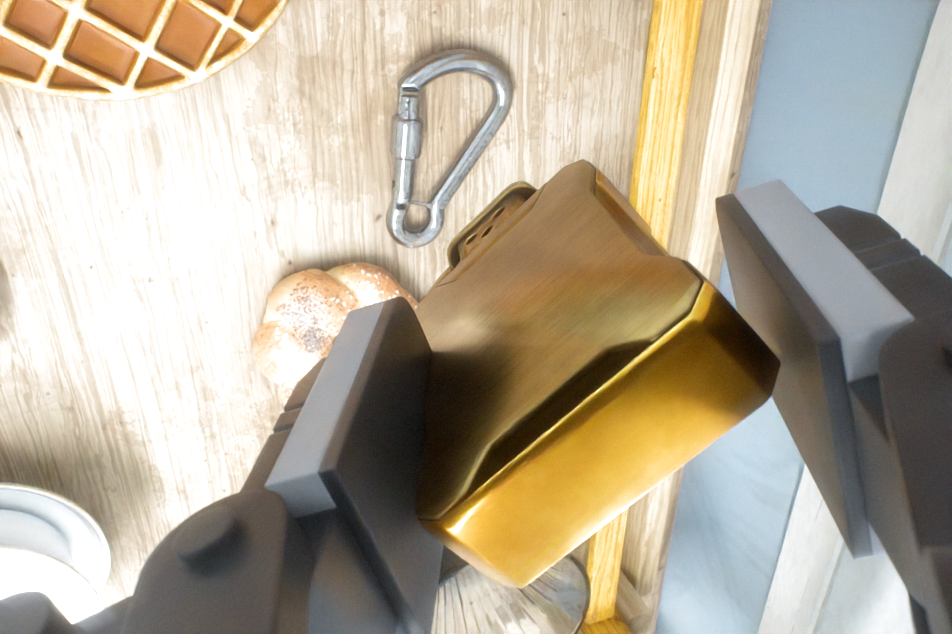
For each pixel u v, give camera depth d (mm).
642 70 397
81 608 351
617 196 103
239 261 365
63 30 283
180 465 405
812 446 69
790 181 421
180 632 50
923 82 331
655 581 614
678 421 69
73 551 387
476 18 353
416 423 86
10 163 311
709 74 387
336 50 337
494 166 391
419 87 344
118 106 316
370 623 65
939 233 336
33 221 324
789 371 70
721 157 404
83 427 375
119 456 390
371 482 70
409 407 85
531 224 105
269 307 364
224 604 51
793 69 406
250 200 354
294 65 334
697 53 393
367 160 365
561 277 87
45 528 362
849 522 62
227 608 51
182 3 297
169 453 399
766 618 497
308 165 356
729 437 511
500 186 397
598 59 385
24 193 318
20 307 339
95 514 400
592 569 500
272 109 339
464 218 398
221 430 404
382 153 366
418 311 116
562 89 385
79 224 332
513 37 363
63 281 340
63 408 367
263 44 325
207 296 367
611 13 376
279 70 332
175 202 342
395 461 77
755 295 77
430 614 75
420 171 377
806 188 411
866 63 363
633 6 379
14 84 286
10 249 326
